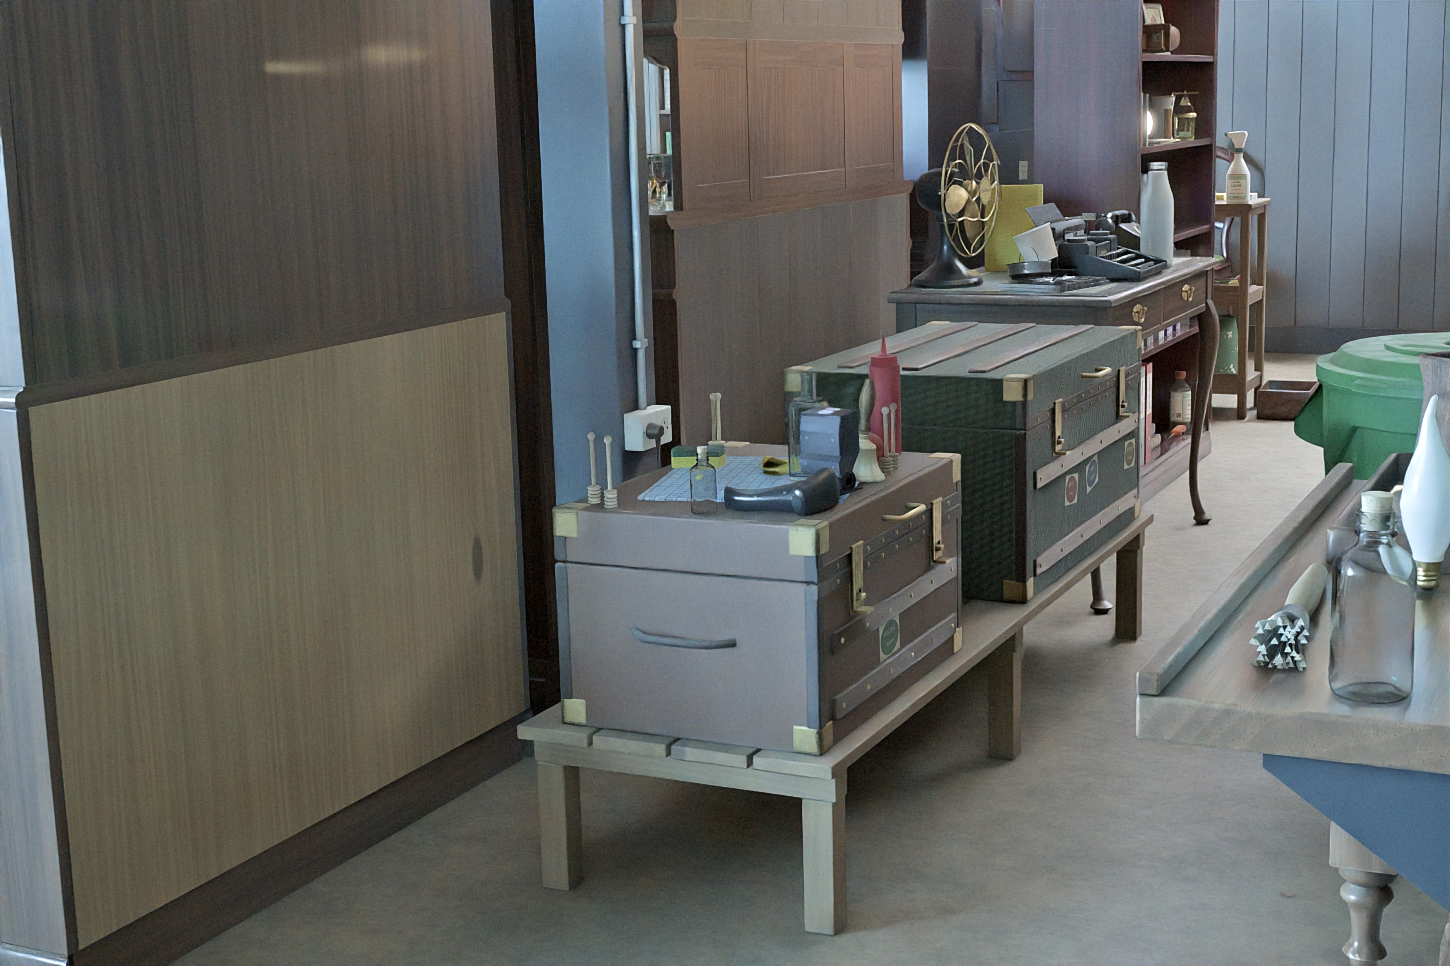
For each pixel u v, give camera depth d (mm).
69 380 2701
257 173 3026
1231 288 7402
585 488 3833
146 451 2844
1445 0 8685
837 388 3870
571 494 3849
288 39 3073
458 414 3554
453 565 3568
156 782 2902
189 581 2941
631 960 2933
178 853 2954
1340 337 9127
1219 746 986
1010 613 3722
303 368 3152
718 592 2970
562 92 3699
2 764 2749
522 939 3017
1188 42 6574
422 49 3392
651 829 3456
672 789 3653
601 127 3676
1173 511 5903
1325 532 1345
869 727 3078
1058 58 5788
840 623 2983
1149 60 5821
